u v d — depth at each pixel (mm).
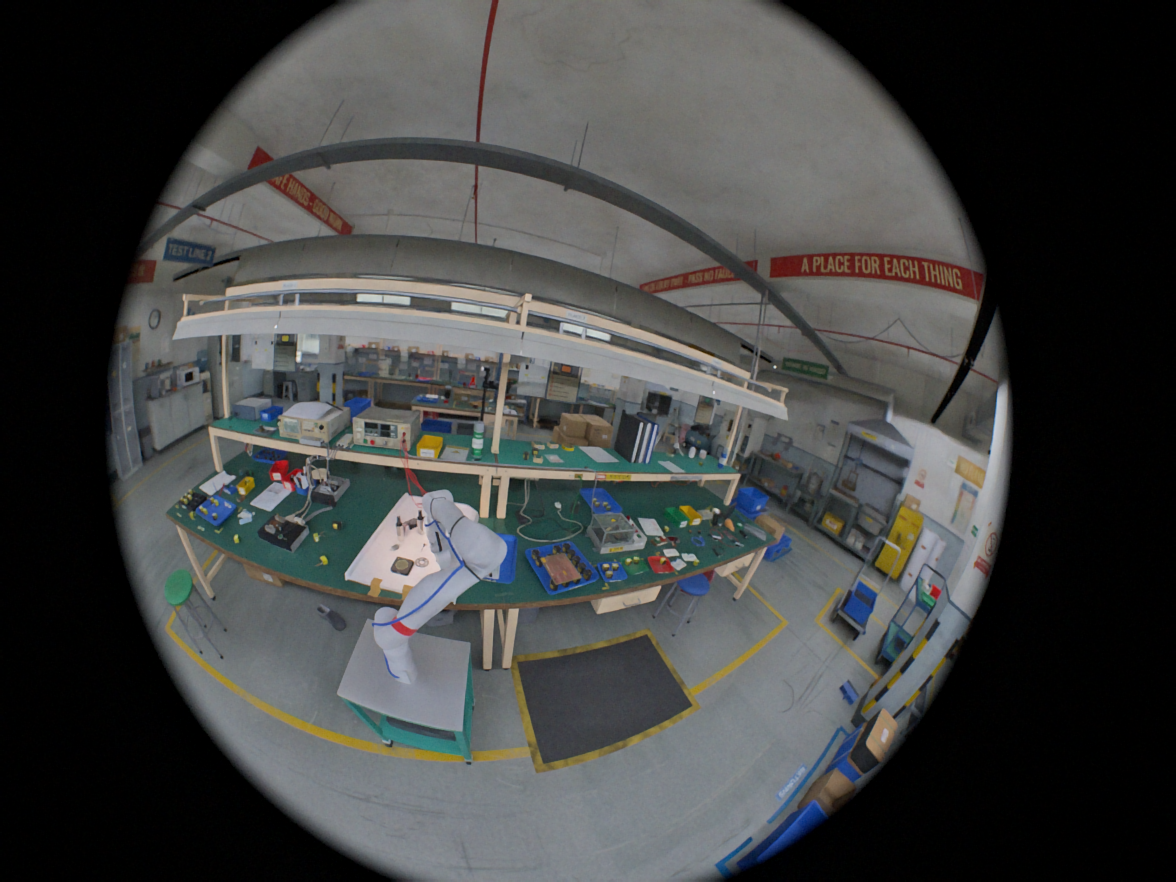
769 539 1802
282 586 1089
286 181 1034
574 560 1347
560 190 2173
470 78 763
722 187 1435
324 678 742
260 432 1015
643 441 2012
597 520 1576
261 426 1046
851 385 2610
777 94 383
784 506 4414
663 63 537
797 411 4608
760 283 1994
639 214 1649
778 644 1417
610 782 634
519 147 1539
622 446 2159
